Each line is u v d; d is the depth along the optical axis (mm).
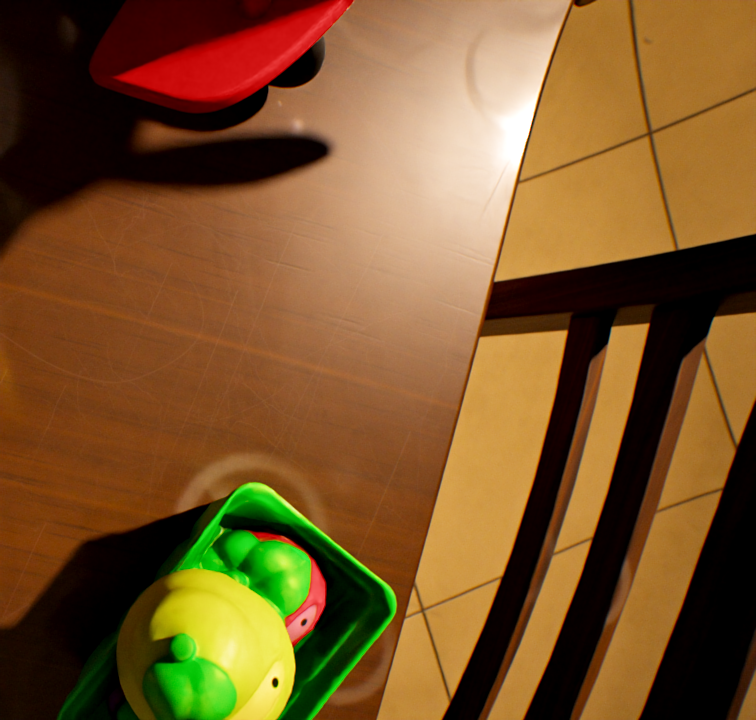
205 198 280
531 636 1134
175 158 278
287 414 289
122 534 285
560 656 428
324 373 290
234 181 281
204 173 280
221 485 288
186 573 213
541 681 434
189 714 176
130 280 279
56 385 278
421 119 288
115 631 275
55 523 282
